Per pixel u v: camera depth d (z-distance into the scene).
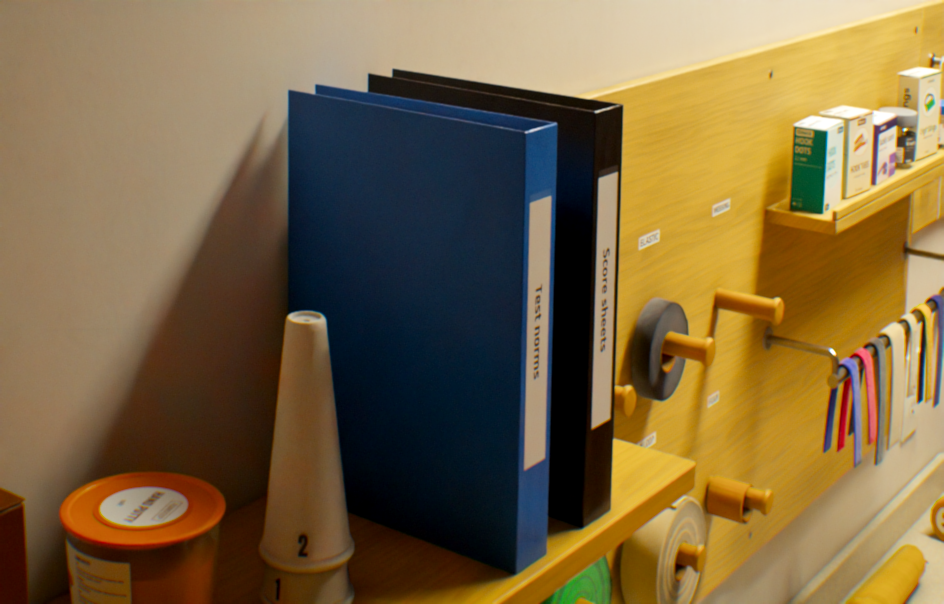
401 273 1.269
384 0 1.439
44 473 1.153
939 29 2.665
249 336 1.328
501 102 1.322
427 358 1.261
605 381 1.319
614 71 1.798
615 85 1.788
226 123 1.282
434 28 1.506
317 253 1.321
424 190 1.246
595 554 1.308
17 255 1.115
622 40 1.807
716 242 2.012
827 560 2.516
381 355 1.290
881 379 2.231
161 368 1.245
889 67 2.478
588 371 1.295
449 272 1.239
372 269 1.287
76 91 1.148
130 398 1.220
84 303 1.172
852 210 2.114
